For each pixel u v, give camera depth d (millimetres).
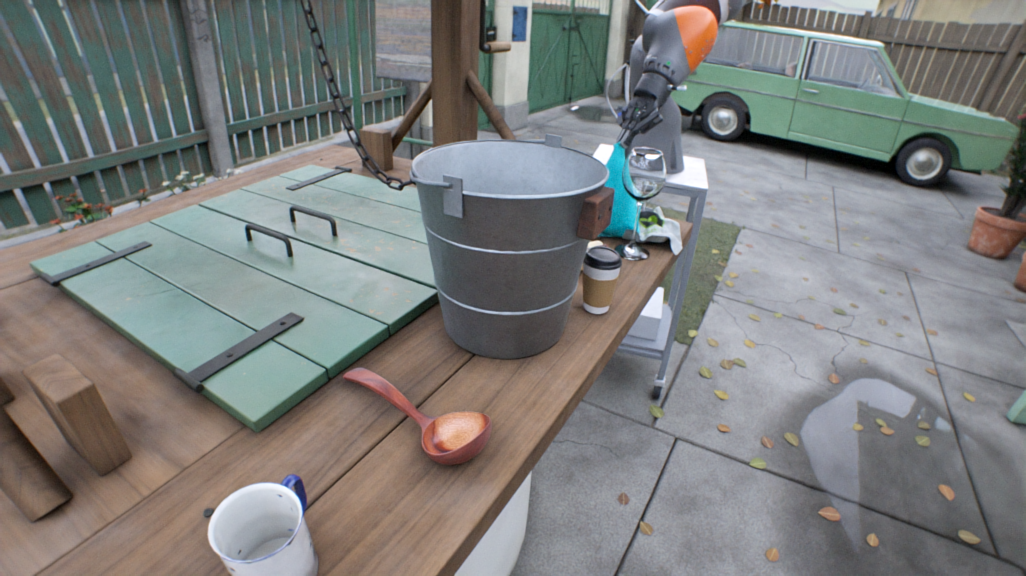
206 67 2604
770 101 5428
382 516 522
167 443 581
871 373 2128
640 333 1911
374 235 1069
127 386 662
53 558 444
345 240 1044
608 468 1651
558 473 1627
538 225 627
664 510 1508
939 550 1366
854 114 5032
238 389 641
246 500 442
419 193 678
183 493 522
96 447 513
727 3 1082
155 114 2526
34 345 727
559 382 729
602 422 1836
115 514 490
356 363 743
